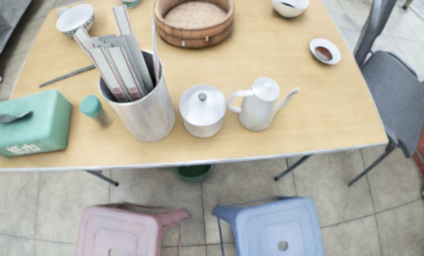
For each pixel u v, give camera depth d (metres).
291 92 0.371
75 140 0.424
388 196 1.068
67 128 0.422
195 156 0.416
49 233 0.966
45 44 0.547
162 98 0.336
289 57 0.521
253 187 1.103
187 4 0.575
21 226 0.964
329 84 0.492
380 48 1.570
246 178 1.121
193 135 0.433
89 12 0.549
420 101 0.795
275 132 0.438
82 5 0.534
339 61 0.525
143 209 1.048
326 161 1.159
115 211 0.622
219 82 0.484
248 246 0.591
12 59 1.480
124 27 0.280
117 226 0.605
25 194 1.041
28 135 0.347
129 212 0.628
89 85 0.481
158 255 0.597
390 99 0.780
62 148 0.404
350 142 0.431
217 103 0.379
